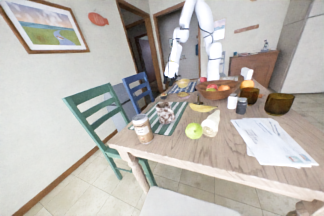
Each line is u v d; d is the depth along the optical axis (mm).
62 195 1075
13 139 917
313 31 1533
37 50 1011
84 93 789
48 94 1102
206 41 816
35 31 999
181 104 724
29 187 1010
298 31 1655
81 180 1189
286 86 1950
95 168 1302
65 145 1250
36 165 1045
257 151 311
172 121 554
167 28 3896
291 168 265
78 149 1376
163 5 2598
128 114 1526
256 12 2106
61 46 1174
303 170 257
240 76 818
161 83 3531
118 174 1063
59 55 1168
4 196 888
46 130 1099
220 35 2468
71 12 1235
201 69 3001
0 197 871
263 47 2316
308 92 1879
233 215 415
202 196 857
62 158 1229
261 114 476
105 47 1660
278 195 780
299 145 315
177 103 752
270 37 2204
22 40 929
